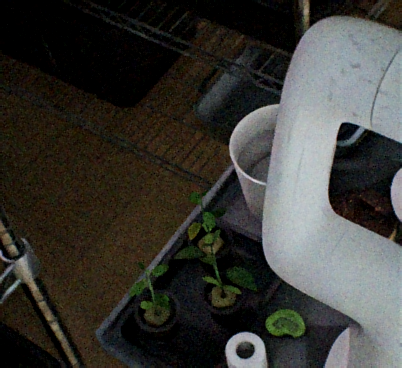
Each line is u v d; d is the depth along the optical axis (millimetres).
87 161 2299
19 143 2365
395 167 1183
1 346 1233
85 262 2113
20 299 2074
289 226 791
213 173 2225
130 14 1888
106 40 1878
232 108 2088
